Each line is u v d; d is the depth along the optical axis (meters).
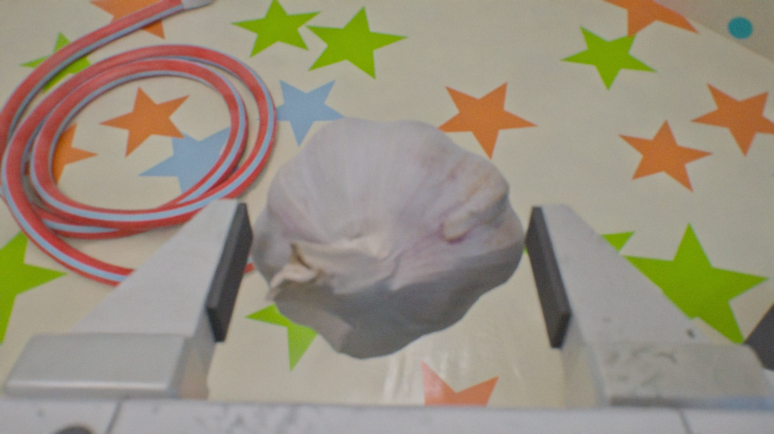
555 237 0.114
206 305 0.102
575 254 0.110
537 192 0.403
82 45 0.481
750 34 0.460
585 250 0.111
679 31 0.482
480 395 0.332
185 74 0.464
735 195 0.396
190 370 0.092
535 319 0.354
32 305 0.371
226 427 0.072
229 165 0.410
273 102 0.442
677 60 0.465
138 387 0.086
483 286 0.127
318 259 0.093
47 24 0.513
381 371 0.341
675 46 0.473
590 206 0.396
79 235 0.386
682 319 0.098
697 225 0.385
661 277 0.366
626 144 0.422
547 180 0.408
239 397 0.336
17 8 0.527
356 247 0.111
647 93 0.447
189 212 0.381
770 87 0.447
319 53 0.482
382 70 0.470
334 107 0.450
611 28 0.487
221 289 0.105
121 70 0.462
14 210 0.379
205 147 0.434
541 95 0.450
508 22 0.495
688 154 0.416
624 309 0.099
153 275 0.106
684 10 0.488
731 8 0.459
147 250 0.389
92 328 0.097
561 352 0.107
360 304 0.111
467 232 0.119
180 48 0.472
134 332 0.096
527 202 0.399
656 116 0.435
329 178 0.119
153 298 0.102
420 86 0.459
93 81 0.455
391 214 0.115
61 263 0.368
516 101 0.447
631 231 0.384
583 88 0.452
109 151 0.435
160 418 0.073
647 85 0.452
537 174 0.411
